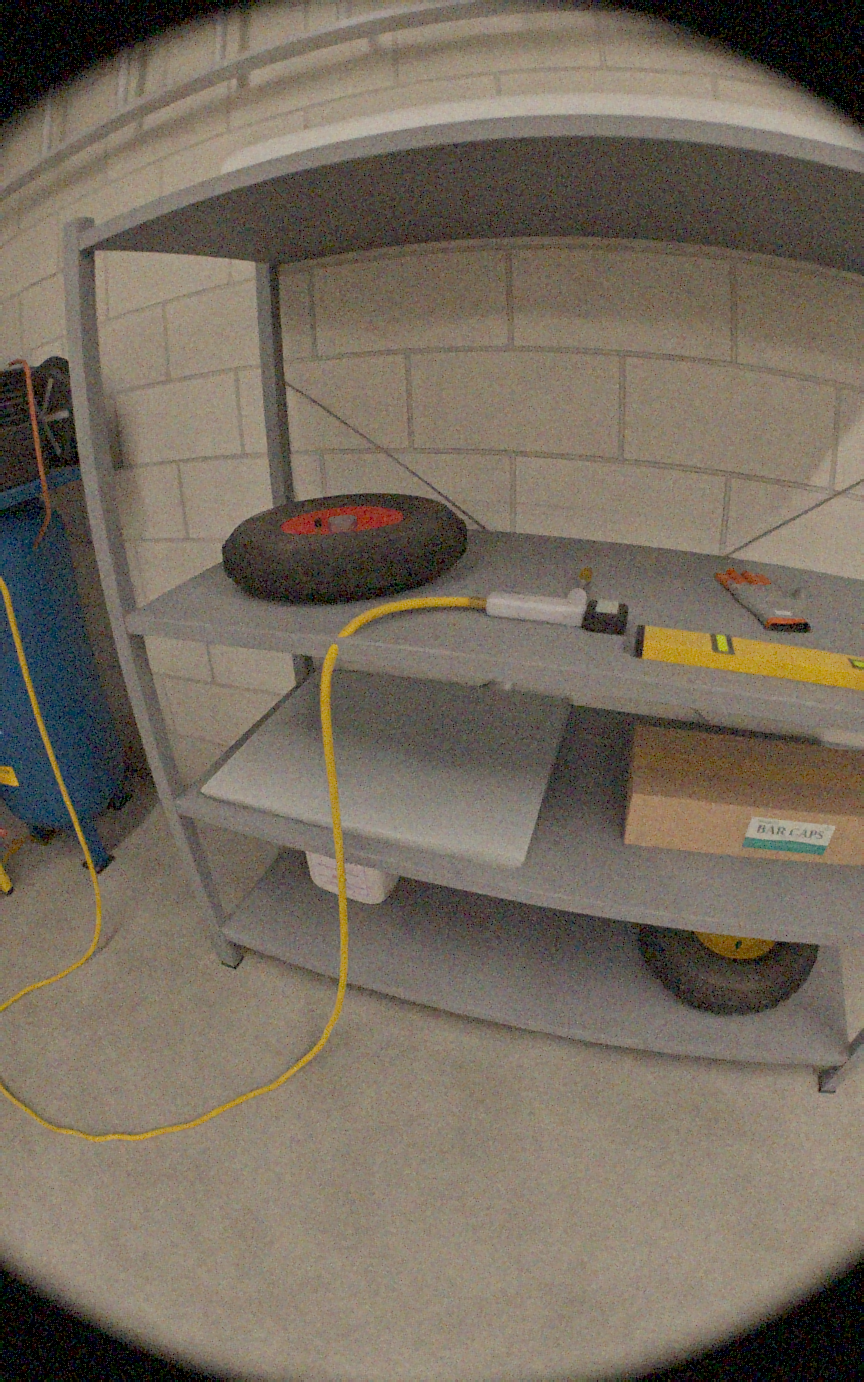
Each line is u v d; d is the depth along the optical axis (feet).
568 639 2.519
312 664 5.015
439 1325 2.041
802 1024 3.104
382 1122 3.278
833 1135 2.677
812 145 1.090
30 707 4.359
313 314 3.649
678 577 3.170
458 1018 3.984
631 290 2.968
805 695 2.060
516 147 1.517
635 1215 2.554
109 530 2.792
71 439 4.006
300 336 3.755
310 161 1.648
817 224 1.743
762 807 2.803
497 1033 3.855
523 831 3.126
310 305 3.621
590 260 2.953
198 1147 3.024
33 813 4.752
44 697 4.424
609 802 3.443
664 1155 2.884
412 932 4.145
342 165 1.668
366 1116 3.316
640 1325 1.888
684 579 3.143
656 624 2.633
